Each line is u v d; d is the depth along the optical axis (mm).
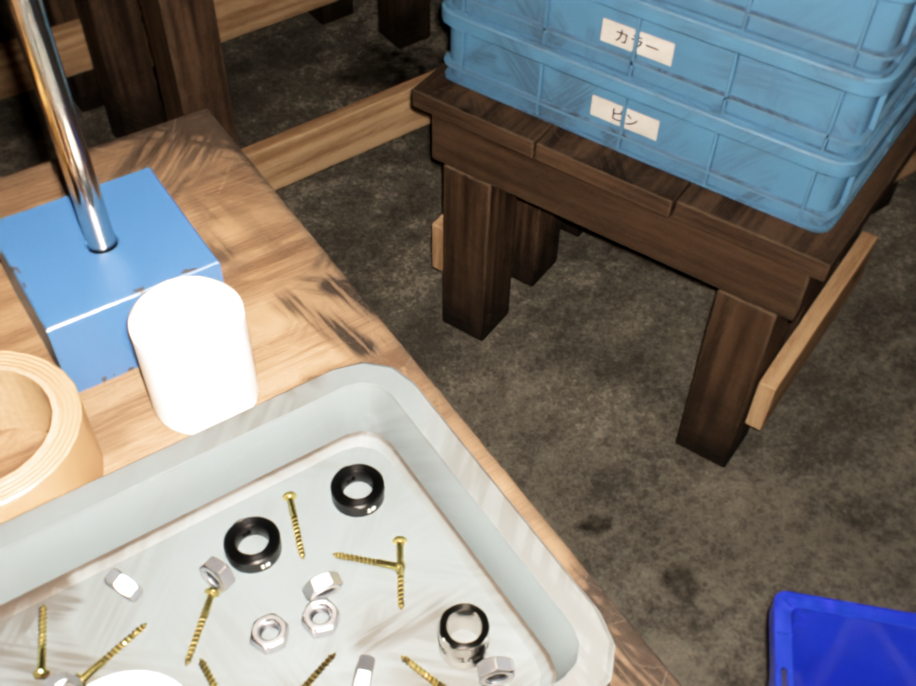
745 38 1180
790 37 1161
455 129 1512
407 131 1984
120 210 673
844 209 1312
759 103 1232
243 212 759
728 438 1583
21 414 623
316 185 2050
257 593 552
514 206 1650
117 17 1906
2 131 2140
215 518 580
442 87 1488
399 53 2336
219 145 807
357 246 1942
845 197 1278
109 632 537
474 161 1530
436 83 1494
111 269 639
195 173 786
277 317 694
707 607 1483
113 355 647
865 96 1144
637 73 1303
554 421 1688
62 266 640
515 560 525
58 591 551
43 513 535
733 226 1313
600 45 1309
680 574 1515
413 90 1486
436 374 1748
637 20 1250
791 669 1064
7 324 687
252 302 702
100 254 647
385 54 2333
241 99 2222
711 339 1476
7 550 524
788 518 1578
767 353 1459
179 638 535
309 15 2427
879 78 1132
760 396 1505
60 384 588
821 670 1174
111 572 540
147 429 634
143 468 553
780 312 1375
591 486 1609
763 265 1343
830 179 1241
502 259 1705
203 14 1613
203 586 554
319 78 2273
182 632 537
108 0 1877
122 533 559
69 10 2033
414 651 532
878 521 1578
